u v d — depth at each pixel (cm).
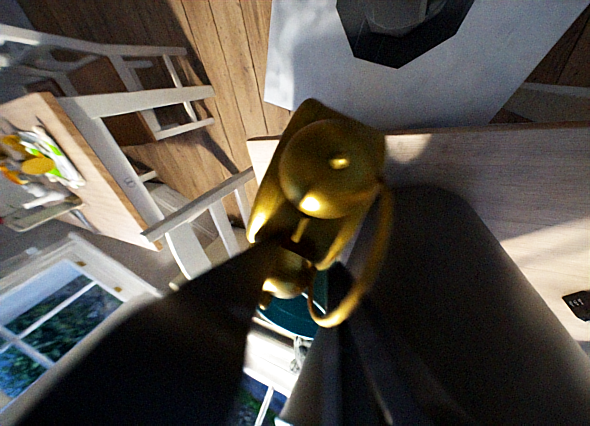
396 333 6.6
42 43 63.8
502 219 27.5
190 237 56.6
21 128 74.4
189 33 103.5
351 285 8.1
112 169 75.3
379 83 37.0
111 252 140.4
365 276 6.2
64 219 129.9
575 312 28.0
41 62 83.2
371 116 40.6
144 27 111.6
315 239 10.3
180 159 164.8
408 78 35.0
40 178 100.2
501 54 29.3
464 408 8.2
